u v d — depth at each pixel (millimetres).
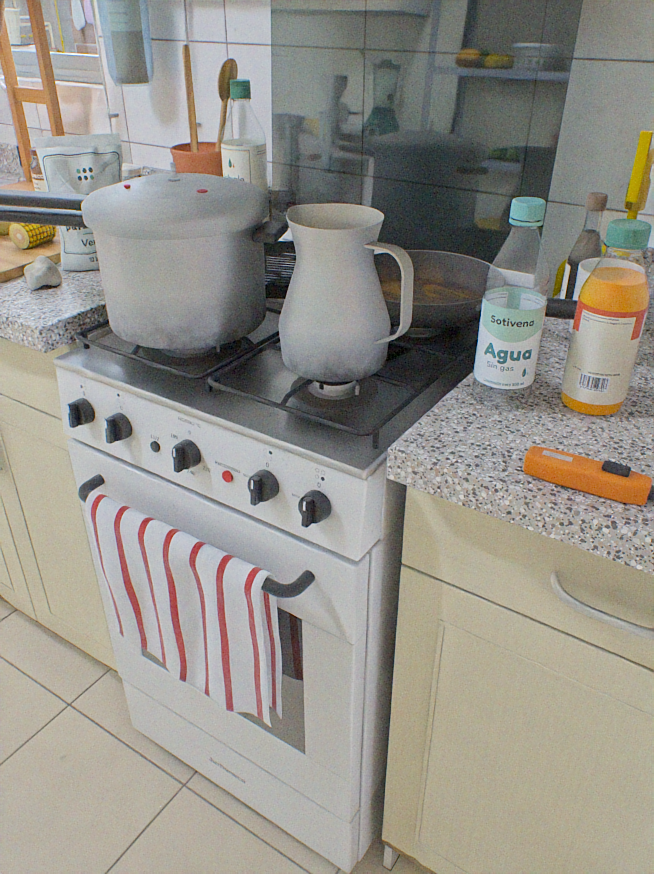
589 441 766
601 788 864
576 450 752
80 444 1081
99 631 1464
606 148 1086
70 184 1151
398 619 934
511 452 748
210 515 966
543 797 930
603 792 865
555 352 954
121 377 977
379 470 814
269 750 1165
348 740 1021
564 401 830
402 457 751
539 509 685
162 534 959
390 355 1033
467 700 929
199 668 1058
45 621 1598
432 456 742
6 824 1338
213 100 1442
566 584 759
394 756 1076
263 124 1402
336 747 1047
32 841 1311
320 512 822
